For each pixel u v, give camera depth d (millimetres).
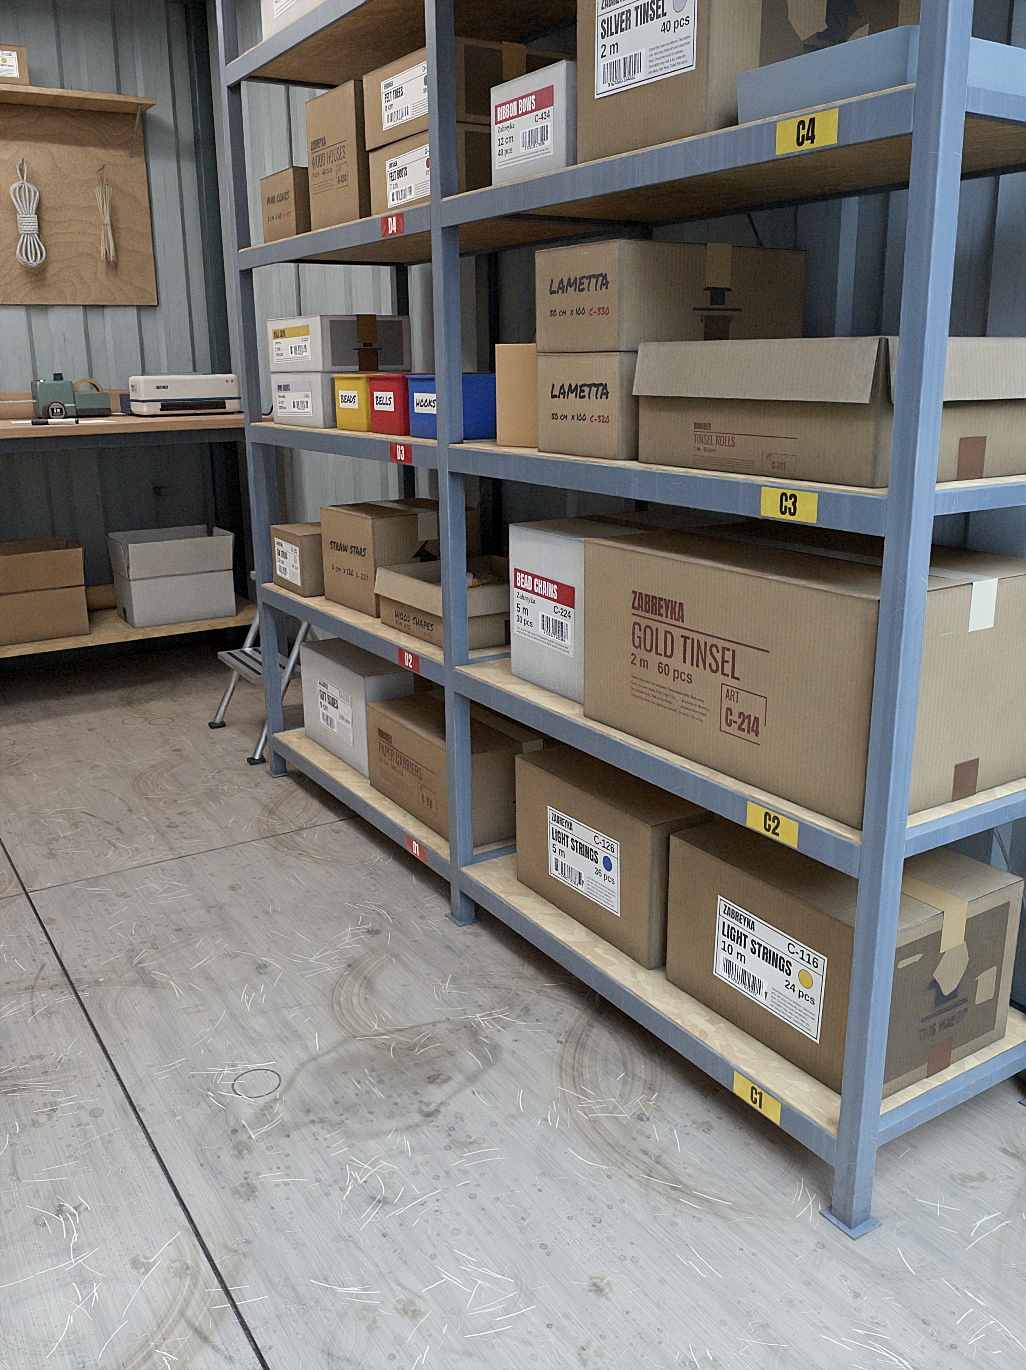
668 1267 1392
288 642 4158
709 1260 1402
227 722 3536
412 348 3115
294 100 3514
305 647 2918
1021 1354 1257
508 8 2156
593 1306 1335
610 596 1702
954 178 1118
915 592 1225
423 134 2033
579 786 1939
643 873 1809
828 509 1291
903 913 1483
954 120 1100
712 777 1543
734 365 1405
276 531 2840
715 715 1547
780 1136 1626
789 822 1423
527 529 1931
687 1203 1498
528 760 2068
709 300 1672
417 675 2697
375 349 2537
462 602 2094
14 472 4053
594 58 1538
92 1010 1964
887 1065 1496
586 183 1564
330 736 2863
